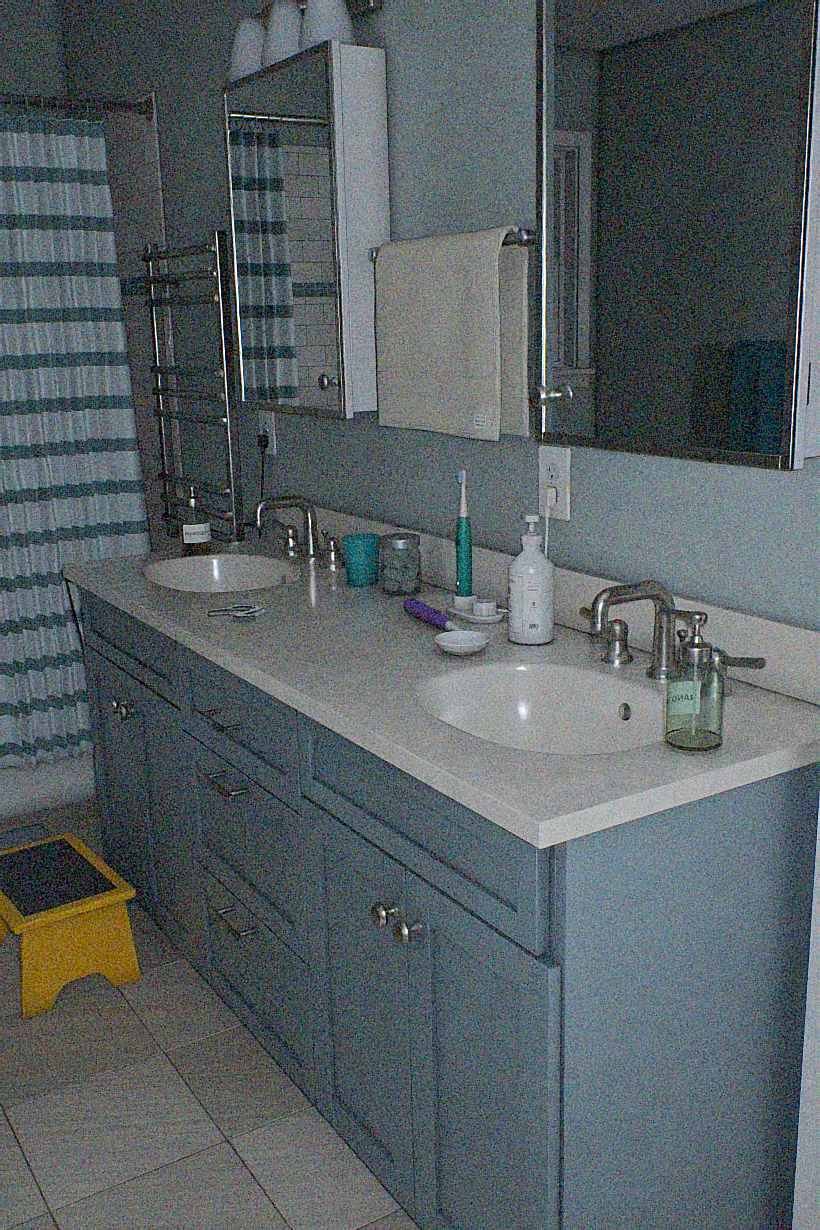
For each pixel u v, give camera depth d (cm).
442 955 153.4
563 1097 136.5
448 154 214.6
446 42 210.0
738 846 144.1
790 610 163.4
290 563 262.9
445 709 177.9
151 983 256.2
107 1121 212.1
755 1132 157.5
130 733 252.5
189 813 227.7
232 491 301.7
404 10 219.4
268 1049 210.7
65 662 341.0
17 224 311.1
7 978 259.7
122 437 339.0
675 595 180.3
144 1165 200.8
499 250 192.5
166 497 337.7
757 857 146.4
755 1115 156.8
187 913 238.1
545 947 133.9
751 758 141.1
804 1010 158.0
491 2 197.9
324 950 183.4
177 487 353.9
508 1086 144.4
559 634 198.3
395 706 163.5
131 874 268.6
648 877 136.6
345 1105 187.4
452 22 207.7
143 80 330.6
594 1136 140.4
